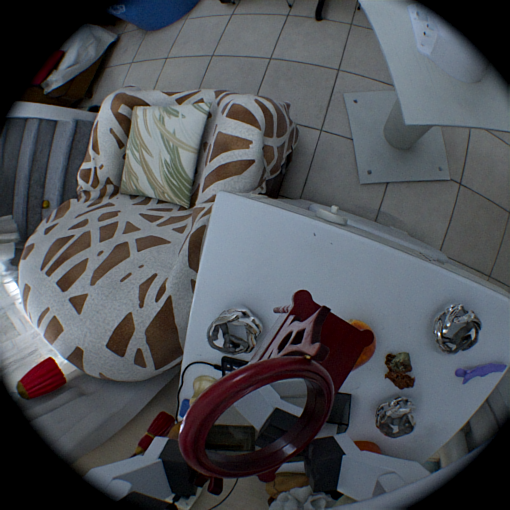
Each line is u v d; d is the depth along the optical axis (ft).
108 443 1.550
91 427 1.329
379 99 3.267
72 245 2.071
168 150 2.612
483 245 3.216
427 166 3.273
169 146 2.596
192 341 1.472
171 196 2.728
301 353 0.229
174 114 2.509
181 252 2.046
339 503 0.754
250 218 1.230
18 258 3.474
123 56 4.382
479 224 3.187
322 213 1.363
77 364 1.626
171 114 2.516
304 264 1.199
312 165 3.823
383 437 1.250
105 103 2.524
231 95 2.356
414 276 1.063
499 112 0.973
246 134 2.101
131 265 2.025
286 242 1.203
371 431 1.265
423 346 1.098
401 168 3.407
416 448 1.198
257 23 3.487
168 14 3.488
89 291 1.748
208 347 1.446
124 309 1.734
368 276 1.126
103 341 1.611
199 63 3.953
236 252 1.281
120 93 2.550
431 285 1.044
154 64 4.202
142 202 3.027
